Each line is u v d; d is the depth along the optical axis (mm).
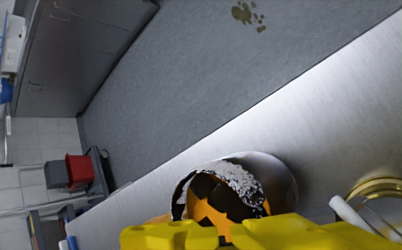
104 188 2000
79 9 1373
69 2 1289
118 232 439
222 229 169
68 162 2184
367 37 163
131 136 1971
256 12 1175
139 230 56
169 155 1646
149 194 362
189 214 192
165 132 1672
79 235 606
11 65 1608
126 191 410
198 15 1457
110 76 2244
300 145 208
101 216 490
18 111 2038
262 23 1155
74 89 2150
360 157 171
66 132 2480
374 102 163
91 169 2148
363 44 166
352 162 175
